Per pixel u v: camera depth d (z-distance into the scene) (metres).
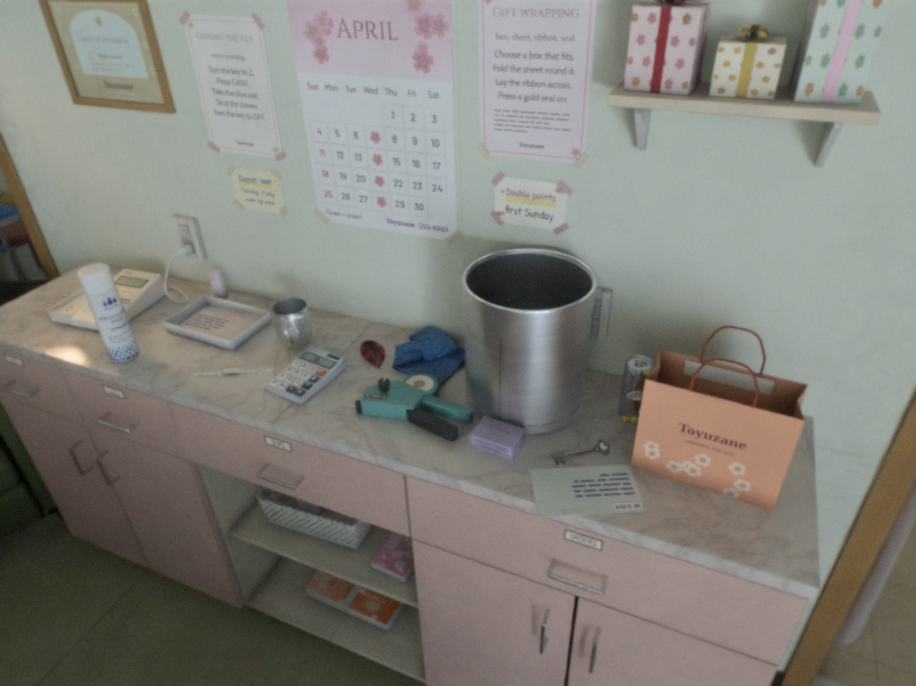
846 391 1.220
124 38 1.486
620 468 1.171
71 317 1.644
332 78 1.320
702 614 1.090
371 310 1.615
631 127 1.131
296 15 1.280
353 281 1.589
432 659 1.554
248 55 1.374
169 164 1.640
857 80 0.885
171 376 1.457
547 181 1.247
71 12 1.511
